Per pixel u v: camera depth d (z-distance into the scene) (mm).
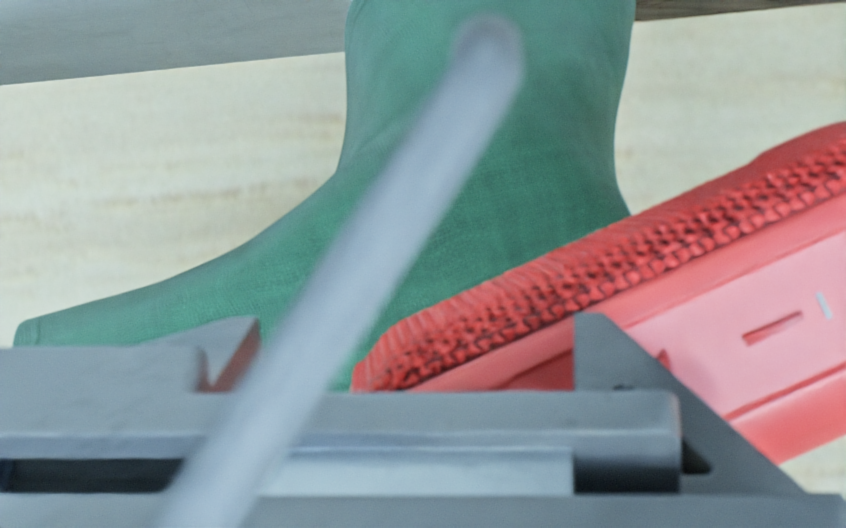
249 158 685
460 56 135
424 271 495
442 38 526
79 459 286
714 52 664
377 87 532
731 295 332
